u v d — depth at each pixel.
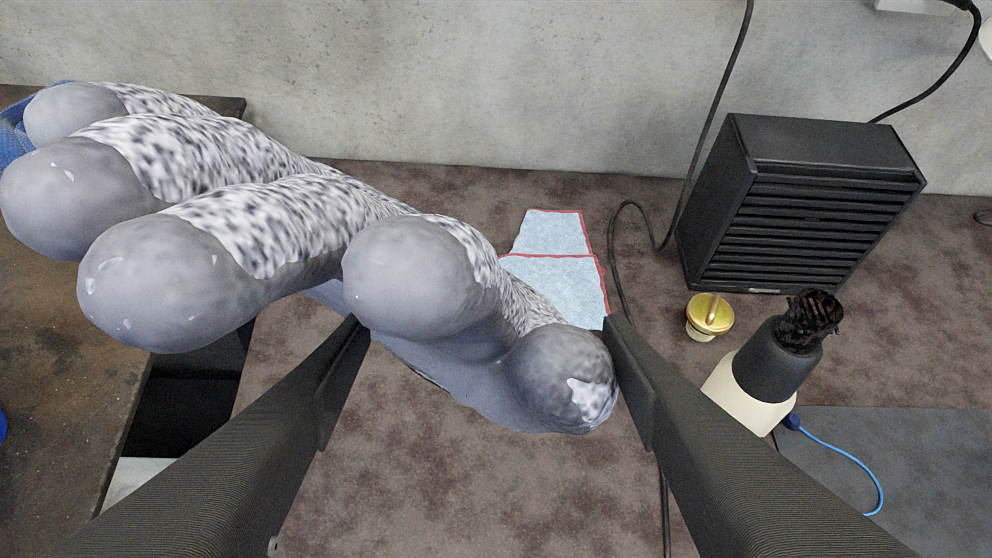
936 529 0.610
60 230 0.074
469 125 0.831
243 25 0.713
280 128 0.827
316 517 0.566
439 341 0.156
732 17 0.718
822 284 0.767
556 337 0.124
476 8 0.704
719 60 0.762
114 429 0.505
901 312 0.782
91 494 0.473
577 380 0.120
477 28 0.723
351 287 0.080
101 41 0.723
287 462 0.089
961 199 0.931
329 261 0.096
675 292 0.767
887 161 0.648
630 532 0.584
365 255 0.080
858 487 0.630
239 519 0.072
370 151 0.861
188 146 0.091
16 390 0.517
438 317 0.082
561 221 0.815
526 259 0.757
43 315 0.562
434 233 0.085
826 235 0.692
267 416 0.094
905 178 0.649
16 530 0.452
